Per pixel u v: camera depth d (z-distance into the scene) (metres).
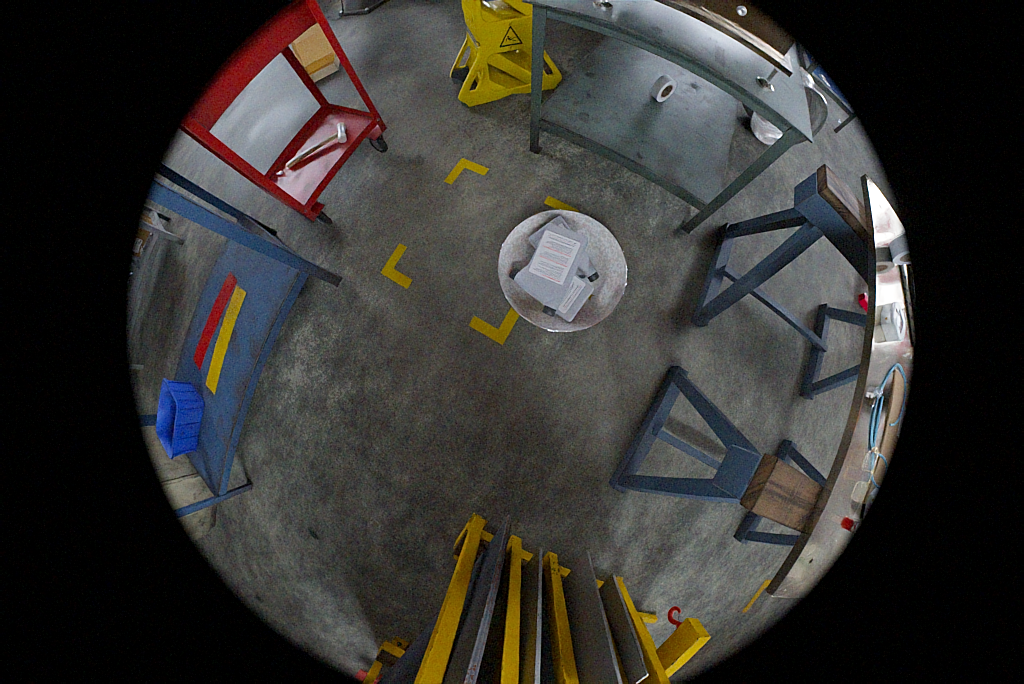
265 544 0.807
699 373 0.913
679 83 0.914
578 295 0.812
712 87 0.918
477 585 0.531
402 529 0.842
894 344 0.281
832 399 0.873
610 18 0.426
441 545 0.833
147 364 0.944
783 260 0.573
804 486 0.277
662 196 1.020
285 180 0.864
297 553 0.809
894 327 0.257
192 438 0.653
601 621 0.438
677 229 0.997
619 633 0.481
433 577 0.809
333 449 0.888
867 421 0.264
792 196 1.030
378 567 0.812
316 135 0.896
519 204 1.018
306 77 0.732
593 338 0.938
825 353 0.907
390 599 0.786
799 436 0.857
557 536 0.835
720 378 0.908
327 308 0.969
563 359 0.929
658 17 0.435
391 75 1.171
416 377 0.927
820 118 0.757
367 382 0.926
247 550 0.793
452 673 0.249
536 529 0.841
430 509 0.855
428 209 1.022
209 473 0.666
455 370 0.929
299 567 0.796
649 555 0.811
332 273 0.923
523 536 0.837
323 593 0.777
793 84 0.412
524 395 0.914
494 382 0.921
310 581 0.786
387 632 0.751
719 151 0.852
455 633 0.363
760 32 0.293
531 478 0.871
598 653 0.356
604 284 0.929
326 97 1.169
